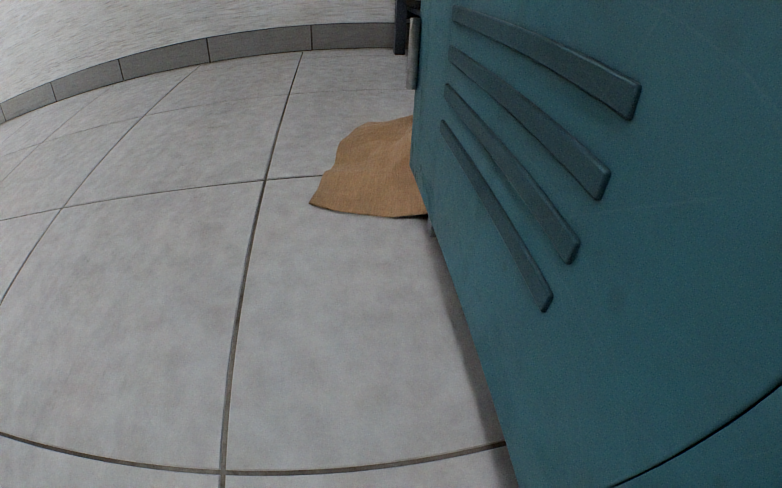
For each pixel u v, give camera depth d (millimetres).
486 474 189
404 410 223
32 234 336
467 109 140
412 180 379
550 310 95
